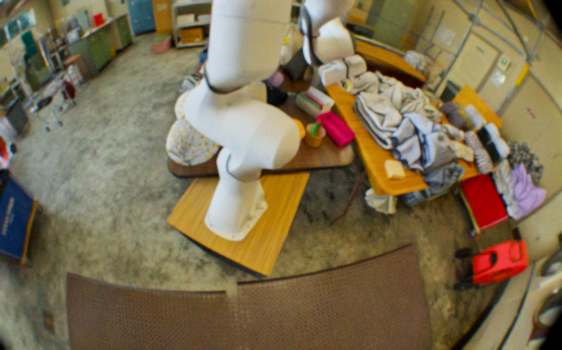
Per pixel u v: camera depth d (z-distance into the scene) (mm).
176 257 1065
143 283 917
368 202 1447
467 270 1055
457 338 680
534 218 887
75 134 1532
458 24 1864
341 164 703
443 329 783
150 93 2045
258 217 581
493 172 1032
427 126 650
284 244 1214
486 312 691
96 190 1213
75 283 734
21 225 585
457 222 1427
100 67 2389
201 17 2576
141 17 3377
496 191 1003
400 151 674
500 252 668
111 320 689
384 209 1394
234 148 318
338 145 752
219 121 302
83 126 1619
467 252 1035
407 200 1523
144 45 3256
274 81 919
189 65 2545
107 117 1736
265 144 286
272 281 1055
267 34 194
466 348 478
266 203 612
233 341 804
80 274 797
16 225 519
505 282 816
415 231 1343
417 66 1473
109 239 1022
